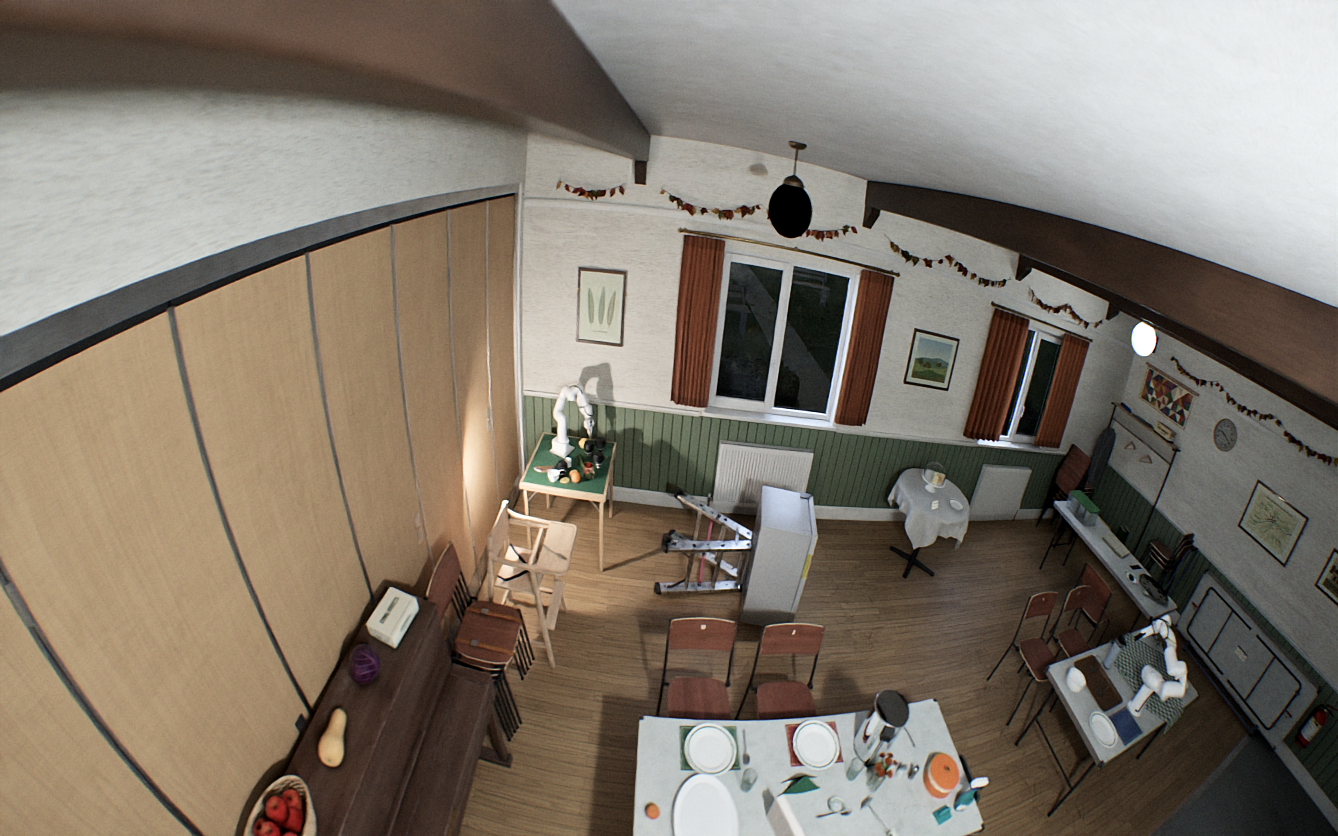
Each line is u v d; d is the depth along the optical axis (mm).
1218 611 2289
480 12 407
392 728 1300
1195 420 3050
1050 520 4988
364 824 994
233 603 852
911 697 2868
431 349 2375
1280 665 1380
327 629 1366
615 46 964
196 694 638
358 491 1670
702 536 4381
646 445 4478
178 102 509
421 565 2313
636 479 4606
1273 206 258
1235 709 1738
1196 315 741
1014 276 3895
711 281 3869
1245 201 313
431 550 2457
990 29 410
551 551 2785
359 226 1495
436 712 1679
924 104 874
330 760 992
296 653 1145
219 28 108
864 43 649
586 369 4216
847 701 2880
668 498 4668
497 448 3711
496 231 3226
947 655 3191
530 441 4454
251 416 981
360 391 1669
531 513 4279
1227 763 1428
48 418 279
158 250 539
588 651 3082
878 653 3261
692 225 3797
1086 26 280
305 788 836
